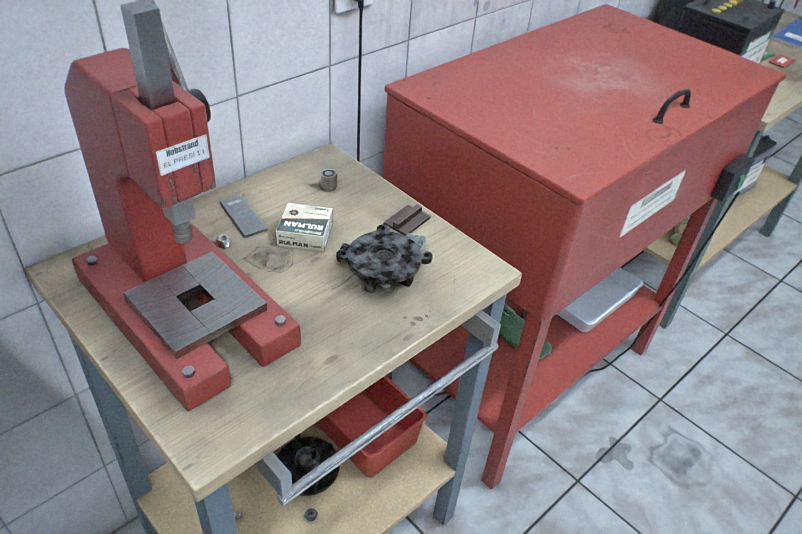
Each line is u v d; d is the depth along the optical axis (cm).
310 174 127.7
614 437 185.3
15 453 124.0
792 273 241.8
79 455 135.7
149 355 89.1
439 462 148.5
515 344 176.8
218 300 93.7
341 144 139.4
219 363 87.6
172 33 101.0
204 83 109.4
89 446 136.3
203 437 84.6
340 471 145.3
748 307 227.2
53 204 102.7
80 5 90.0
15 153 94.6
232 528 92.8
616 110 130.6
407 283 106.2
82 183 104.1
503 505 168.3
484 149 119.5
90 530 150.9
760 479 178.7
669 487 175.1
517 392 145.4
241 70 112.9
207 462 82.1
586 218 113.9
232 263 101.6
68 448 132.5
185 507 137.1
